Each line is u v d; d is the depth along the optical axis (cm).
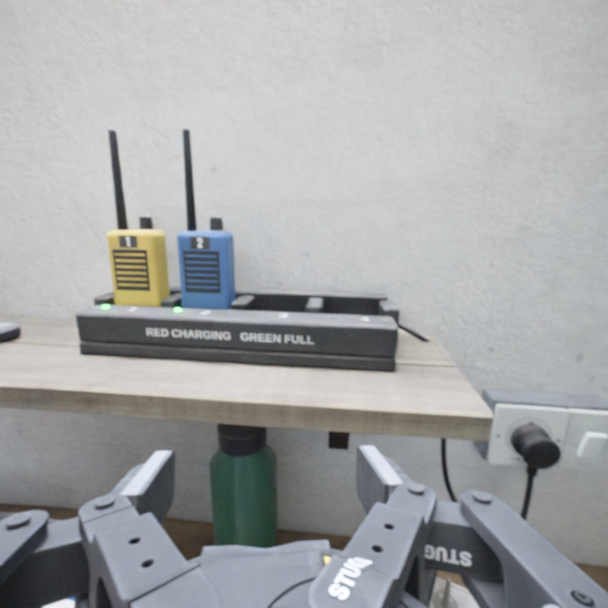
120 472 57.2
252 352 35.1
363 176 41.8
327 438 51.5
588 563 52.2
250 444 39.2
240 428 40.6
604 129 38.1
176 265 47.1
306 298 41.5
